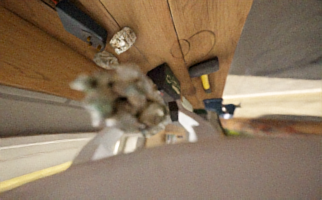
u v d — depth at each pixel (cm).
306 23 99.2
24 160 38.9
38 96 32.1
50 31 32.4
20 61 28.4
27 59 29.2
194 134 5.4
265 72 151.8
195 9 21.5
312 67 142.7
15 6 28.6
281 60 132.3
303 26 101.0
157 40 28.1
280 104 249.5
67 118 35.8
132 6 22.3
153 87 7.1
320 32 106.4
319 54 126.3
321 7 91.3
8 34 28.5
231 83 182.7
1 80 26.3
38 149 39.4
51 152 42.8
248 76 161.4
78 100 37.4
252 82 175.8
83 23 24.0
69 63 35.2
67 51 35.6
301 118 322.5
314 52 123.8
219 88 50.7
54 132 33.4
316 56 128.4
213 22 23.4
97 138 6.6
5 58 27.2
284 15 92.8
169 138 90.8
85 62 39.2
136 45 30.6
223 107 63.7
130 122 5.5
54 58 32.8
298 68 144.1
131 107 5.2
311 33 106.5
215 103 65.8
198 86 50.7
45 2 24.6
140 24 25.0
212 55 31.4
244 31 101.0
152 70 39.5
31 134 29.5
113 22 25.7
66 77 33.8
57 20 28.8
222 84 46.8
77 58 37.4
